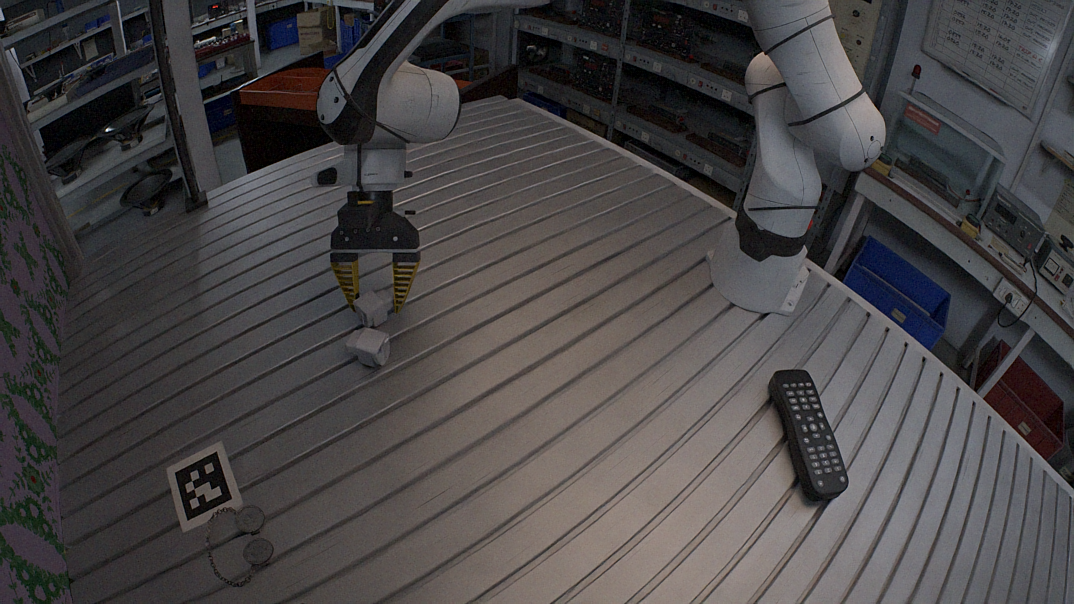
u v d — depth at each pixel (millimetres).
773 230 647
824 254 2502
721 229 898
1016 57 1116
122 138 1354
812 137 516
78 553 312
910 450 534
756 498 495
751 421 591
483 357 638
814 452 510
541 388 601
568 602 406
